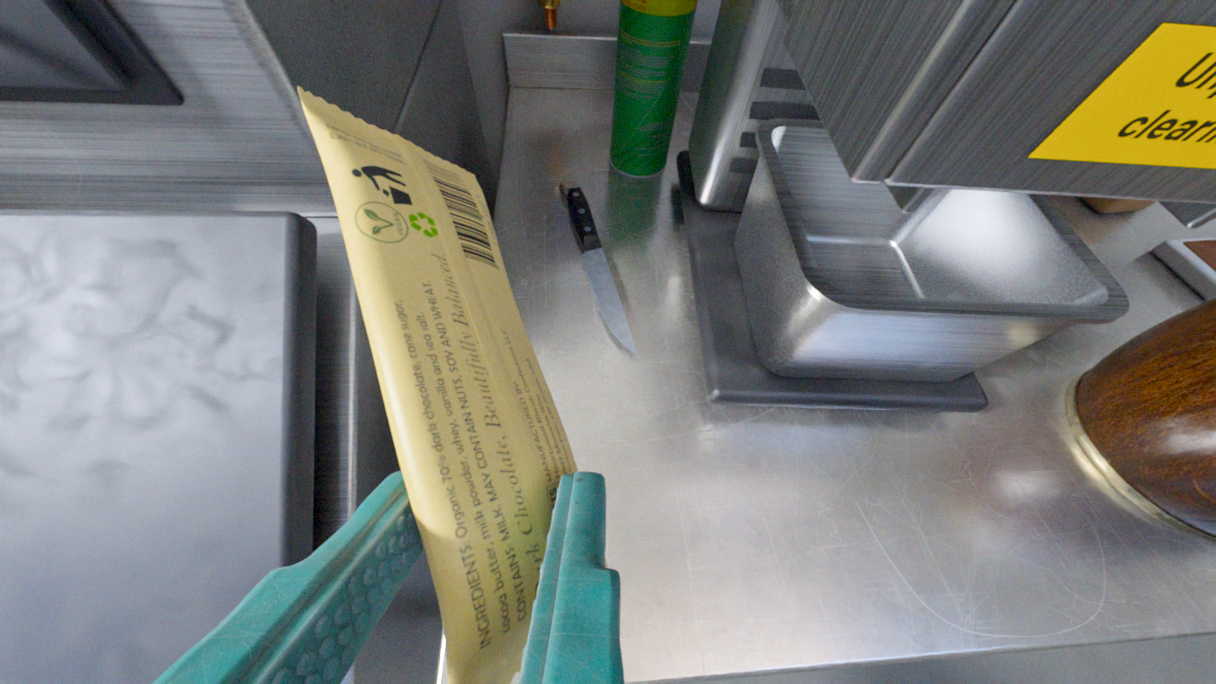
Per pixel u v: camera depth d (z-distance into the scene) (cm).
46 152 20.7
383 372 9.5
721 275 34.5
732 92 29.7
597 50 51.3
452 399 9.9
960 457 30.4
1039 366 35.2
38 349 20.0
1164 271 42.7
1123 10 9.8
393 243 10.8
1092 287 22.8
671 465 28.7
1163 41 10.3
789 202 24.4
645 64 36.0
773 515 27.4
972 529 27.7
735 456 29.4
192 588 19.9
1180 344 26.5
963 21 10.0
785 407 31.7
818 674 95.8
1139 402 27.7
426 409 9.4
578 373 32.2
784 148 30.2
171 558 19.9
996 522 28.0
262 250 21.2
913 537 27.2
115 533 19.8
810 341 24.6
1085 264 23.2
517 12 49.6
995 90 11.3
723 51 31.1
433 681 35.4
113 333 20.3
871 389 29.5
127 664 19.5
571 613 6.3
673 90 38.6
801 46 17.6
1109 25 10.0
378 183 11.2
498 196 42.7
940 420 31.9
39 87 17.3
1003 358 35.5
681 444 29.6
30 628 19.2
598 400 31.0
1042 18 9.9
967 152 12.8
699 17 51.2
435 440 9.3
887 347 25.1
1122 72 10.9
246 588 20.1
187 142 20.7
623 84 38.4
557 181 44.5
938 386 30.0
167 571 19.9
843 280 34.5
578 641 5.9
